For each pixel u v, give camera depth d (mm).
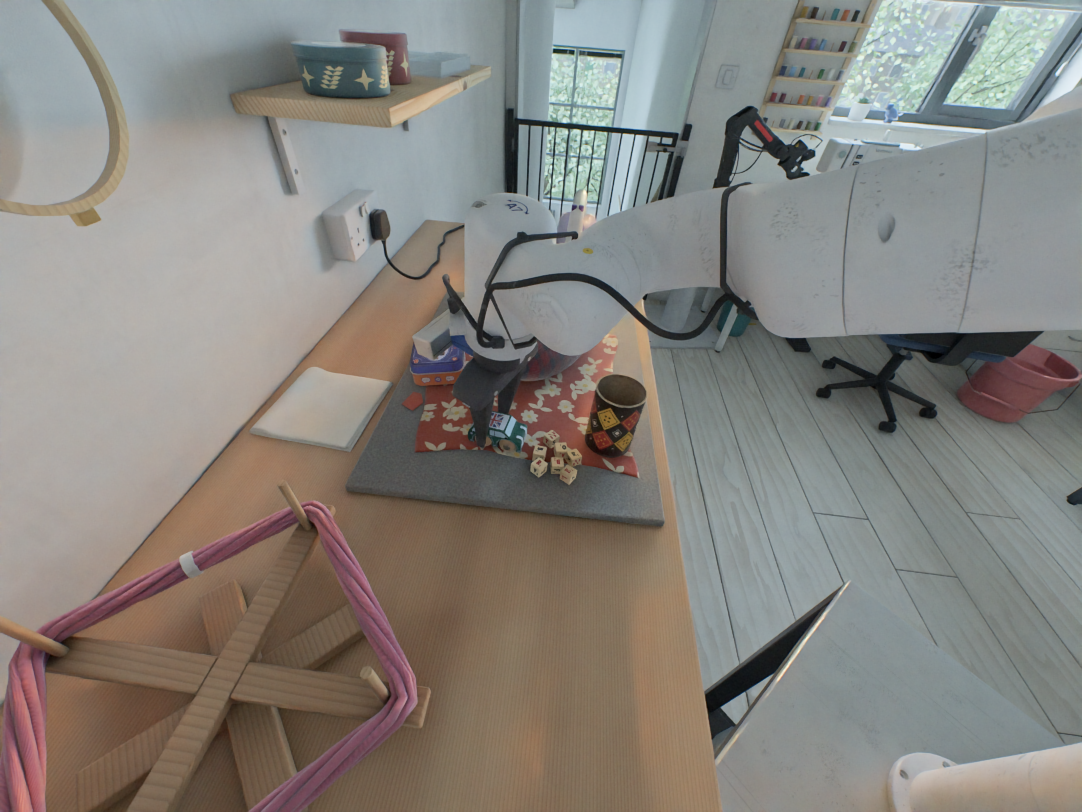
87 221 333
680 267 339
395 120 517
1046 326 171
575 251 298
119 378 421
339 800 323
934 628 1346
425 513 510
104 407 410
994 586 1464
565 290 283
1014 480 1834
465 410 626
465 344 454
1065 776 319
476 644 408
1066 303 157
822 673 529
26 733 286
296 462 555
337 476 543
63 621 337
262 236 591
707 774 347
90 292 386
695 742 362
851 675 530
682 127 2184
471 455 565
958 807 387
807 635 570
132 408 437
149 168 426
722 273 280
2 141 316
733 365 2344
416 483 526
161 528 476
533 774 341
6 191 321
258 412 618
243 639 353
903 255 175
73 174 362
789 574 1452
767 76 2013
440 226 1187
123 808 313
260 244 589
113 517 431
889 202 177
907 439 1986
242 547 400
